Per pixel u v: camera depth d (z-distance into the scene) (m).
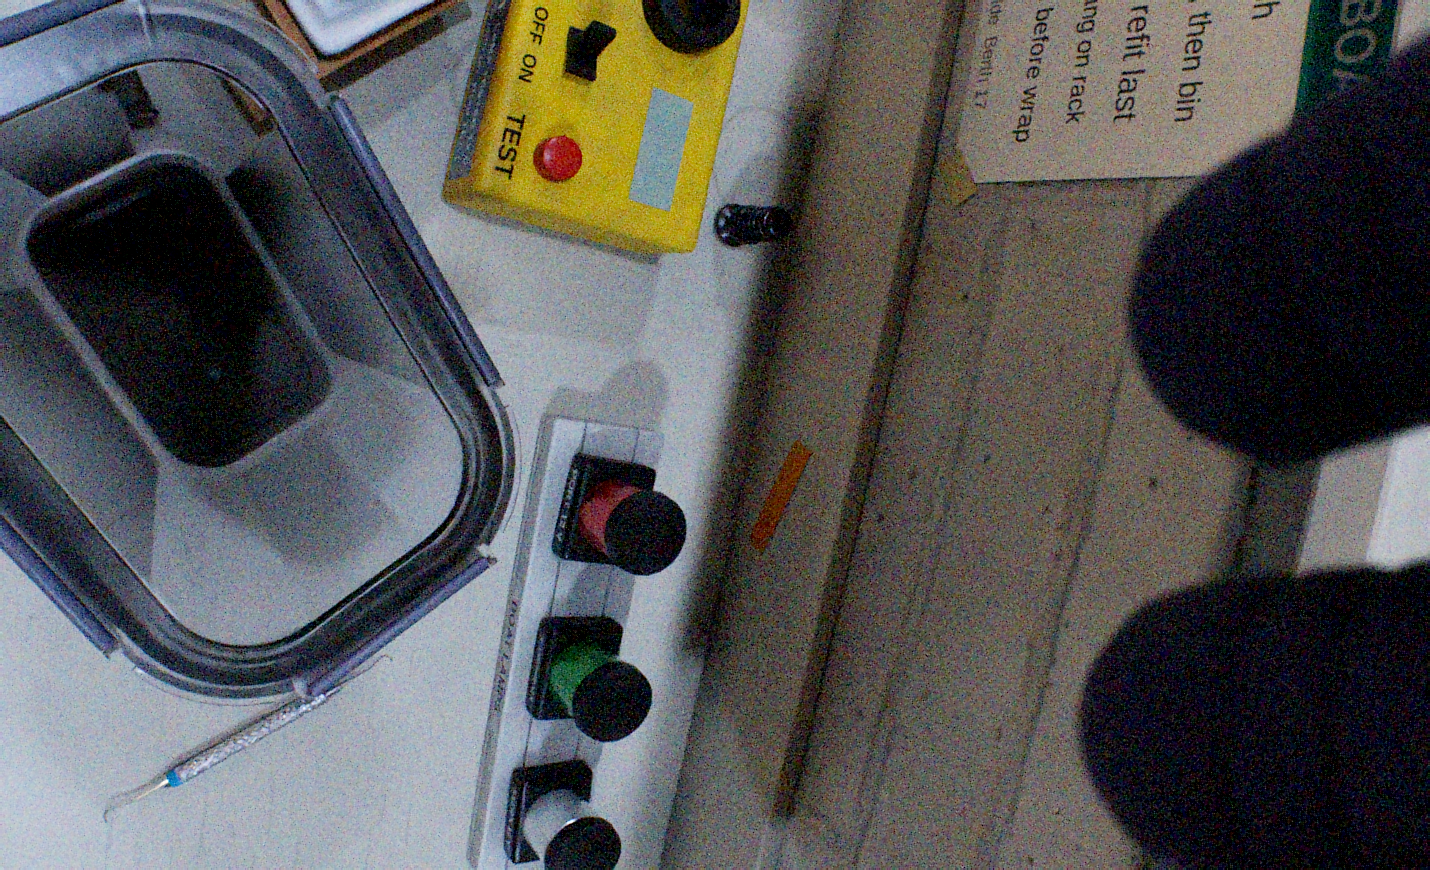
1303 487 0.332
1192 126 0.389
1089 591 0.405
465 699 0.502
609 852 0.476
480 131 0.405
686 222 0.466
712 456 0.582
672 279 0.543
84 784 0.382
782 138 0.576
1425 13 0.178
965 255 0.497
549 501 0.492
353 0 0.386
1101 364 0.418
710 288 0.561
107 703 0.384
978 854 0.427
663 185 0.453
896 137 0.527
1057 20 0.460
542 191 0.415
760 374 0.596
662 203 0.455
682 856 0.591
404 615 0.245
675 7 0.421
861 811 0.495
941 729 0.460
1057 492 0.428
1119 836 0.369
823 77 0.588
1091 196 0.434
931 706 0.468
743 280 0.575
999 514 0.454
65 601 0.191
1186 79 0.394
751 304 0.582
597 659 0.476
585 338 0.514
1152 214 0.405
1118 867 0.366
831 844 0.509
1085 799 0.386
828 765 0.522
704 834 0.575
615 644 0.512
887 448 0.525
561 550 0.485
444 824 0.504
